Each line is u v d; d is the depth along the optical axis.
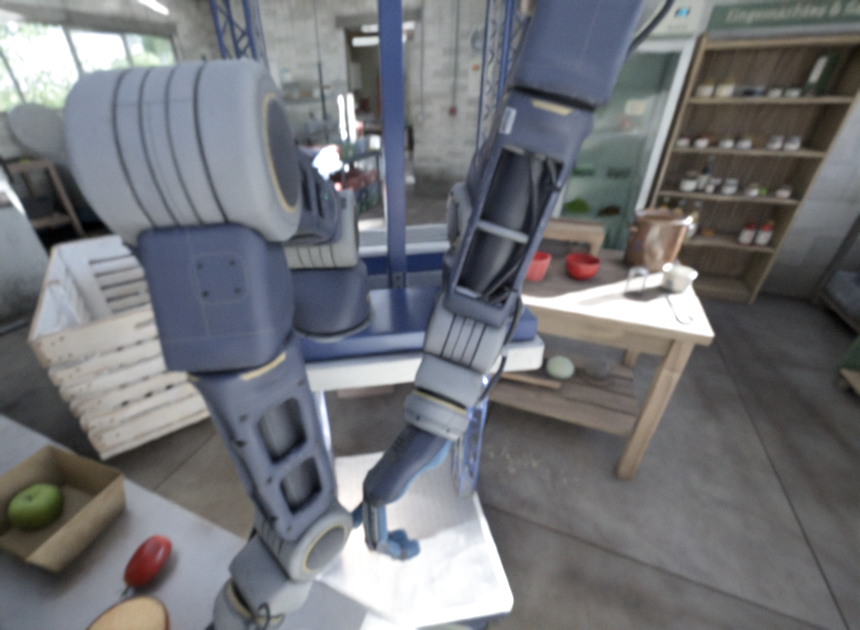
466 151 5.553
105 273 3.700
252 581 0.337
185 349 0.215
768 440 1.867
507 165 0.304
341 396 2.163
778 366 2.345
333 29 5.475
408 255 0.883
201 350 0.214
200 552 0.608
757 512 1.558
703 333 1.251
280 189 0.214
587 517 1.552
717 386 2.201
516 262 0.323
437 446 0.350
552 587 1.339
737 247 2.818
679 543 1.459
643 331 1.320
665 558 1.414
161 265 0.207
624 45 0.253
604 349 2.522
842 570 1.370
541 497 1.630
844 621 1.246
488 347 0.359
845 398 2.102
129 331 1.572
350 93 5.897
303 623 0.526
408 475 0.344
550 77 0.257
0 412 2.115
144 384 1.695
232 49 6.235
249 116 0.183
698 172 2.926
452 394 0.357
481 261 0.338
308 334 0.611
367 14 5.207
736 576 1.359
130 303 2.590
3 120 4.290
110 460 1.829
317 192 0.433
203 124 0.180
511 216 0.314
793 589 1.322
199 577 0.577
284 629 0.520
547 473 1.730
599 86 0.255
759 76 2.556
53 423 2.039
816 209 2.788
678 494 1.632
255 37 0.685
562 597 1.313
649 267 1.629
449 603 1.145
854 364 2.120
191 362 0.218
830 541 1.456
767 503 1.591
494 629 1.239
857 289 2.569
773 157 2.719
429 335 0.371
